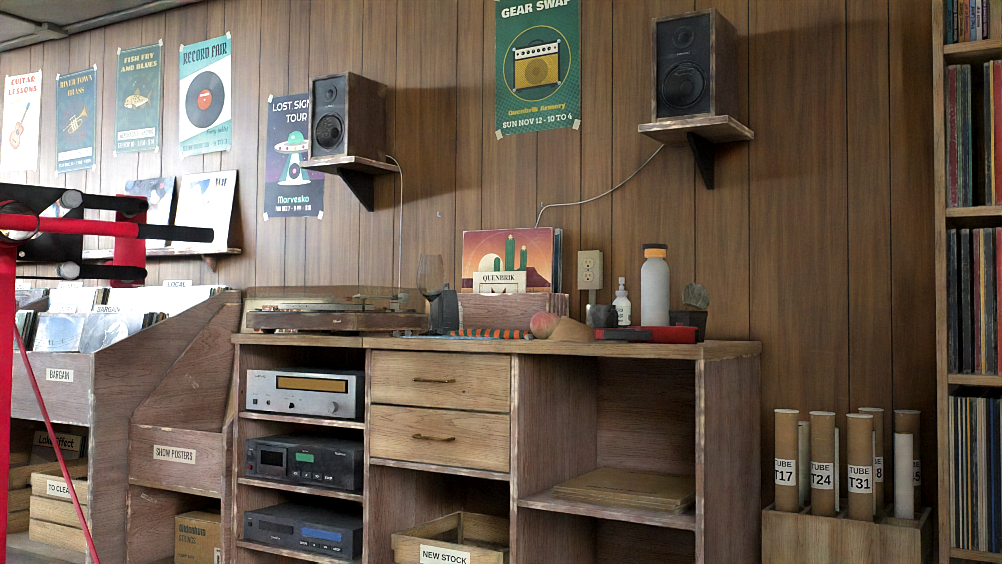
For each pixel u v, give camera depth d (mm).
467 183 2908
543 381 2339
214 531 2923
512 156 2824
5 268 1858
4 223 1772
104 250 3750
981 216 1860
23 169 4214
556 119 2747
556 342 2155
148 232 1952
